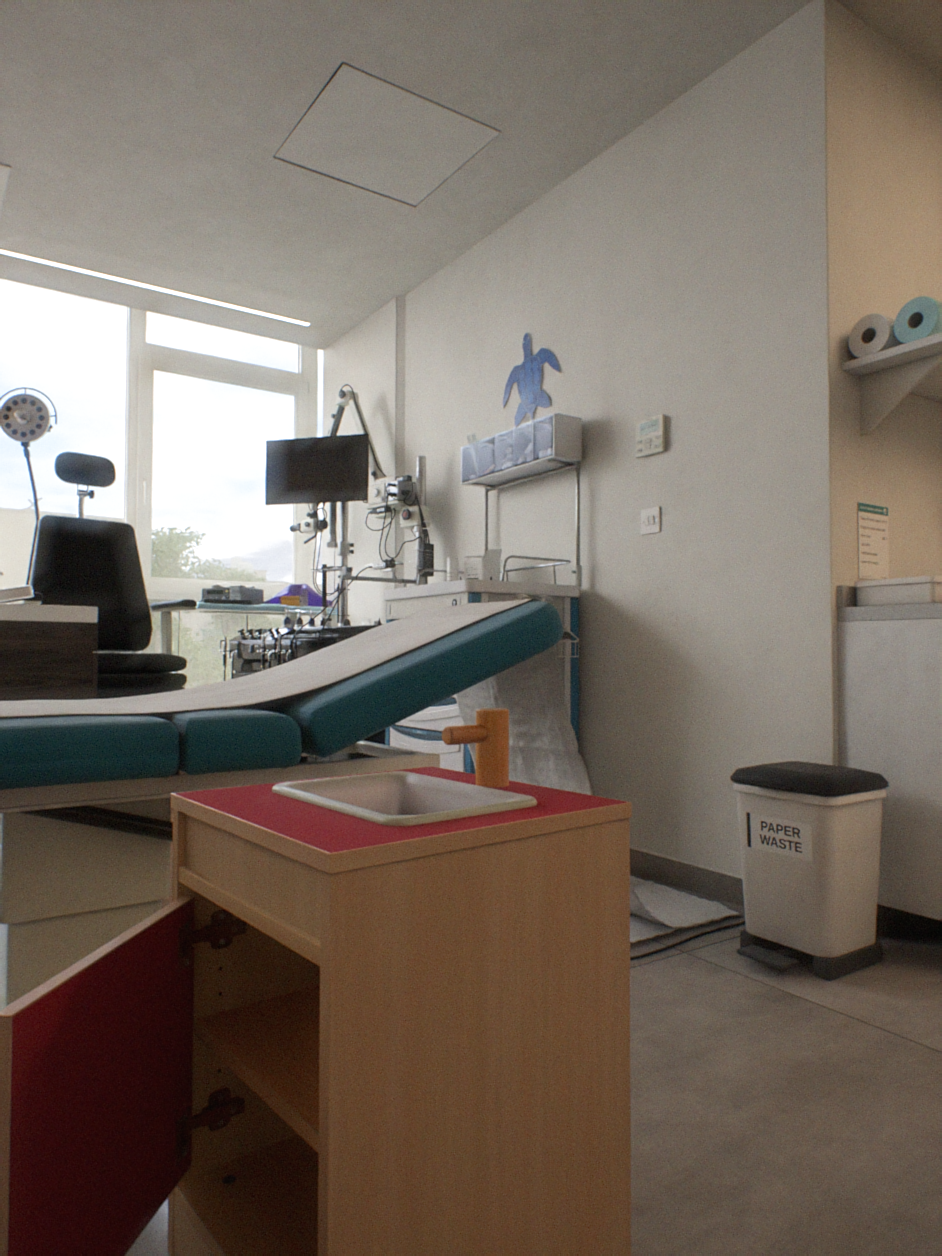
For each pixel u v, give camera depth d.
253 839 0.855
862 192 2.350
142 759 1.344
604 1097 0.950
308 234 3.588
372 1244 0.753
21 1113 0.701
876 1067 1.483
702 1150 1.234
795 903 1.943
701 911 2.342
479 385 3.627
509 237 3.464
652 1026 1.644
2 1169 0.684
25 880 1.429
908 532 2.443
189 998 1.013
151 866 1.546
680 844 2.634
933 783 2.009
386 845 0.770
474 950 0.836
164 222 3.490
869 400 2.292
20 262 3.850
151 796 1.480
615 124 2.838
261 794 1.038
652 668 2.748
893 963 1.981
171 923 0.967
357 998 0.749
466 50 2.491
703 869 2.546
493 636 1.755
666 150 2.741
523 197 3.293
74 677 2.559
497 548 3.492
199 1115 1.026
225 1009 1.062
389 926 0.773
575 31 2.414
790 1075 1.454
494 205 3.353
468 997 0.829
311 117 2.804
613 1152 0.958
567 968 0.918
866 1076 1.451
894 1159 1.213
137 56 2.518
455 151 2.990
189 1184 1.015
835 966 1.883
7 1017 0.688
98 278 4.014
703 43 2.460
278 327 4.614
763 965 1.967
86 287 4.113
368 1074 0.755
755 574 2.419
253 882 0.880
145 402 4.666
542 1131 0.888
